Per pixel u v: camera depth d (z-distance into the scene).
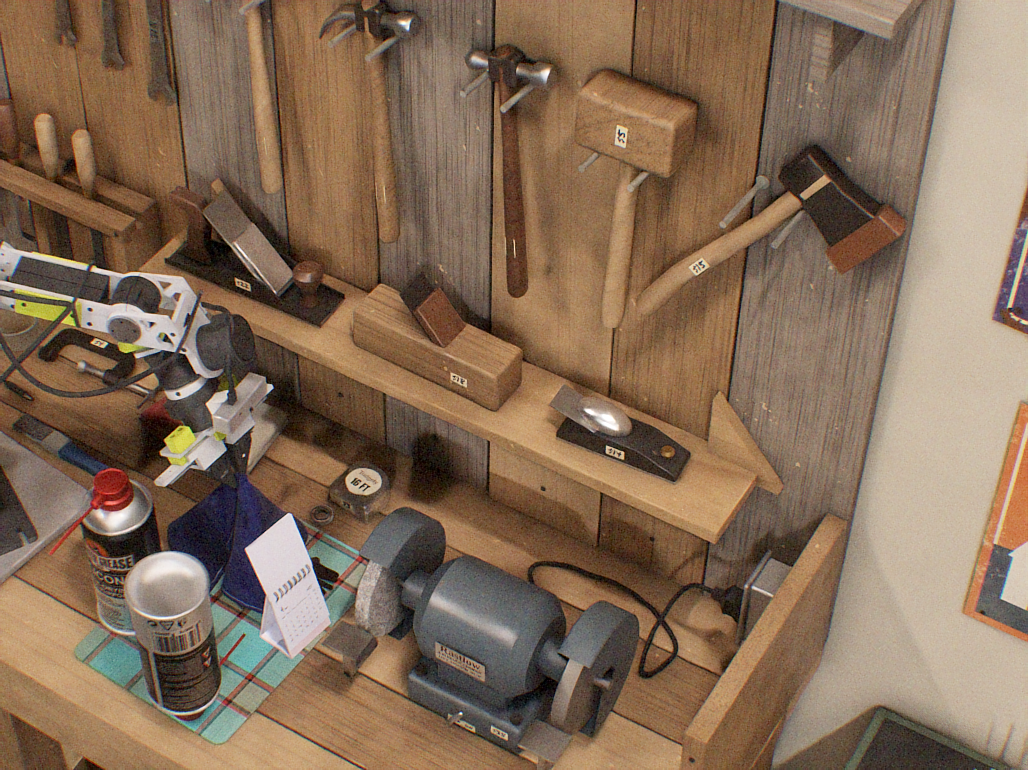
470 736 2.426
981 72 1.878
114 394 2.838
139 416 2.807
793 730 2.690
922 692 2.493
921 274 2.076
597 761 2.402
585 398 2.355
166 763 2.408
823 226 2.036
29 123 2.753
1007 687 2.400
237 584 2.505
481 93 2.237
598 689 2.354
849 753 2.654
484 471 2.672
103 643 2.512
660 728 2.439
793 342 2.211
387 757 2.401
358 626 2.402
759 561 2.476
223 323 2.333
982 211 1.981
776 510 2.399
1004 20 1.827
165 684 2.334
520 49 2.163
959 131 1.936
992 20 1.835
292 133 2.457
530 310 2.421
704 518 2.299
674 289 2.190
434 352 2.408
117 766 2.552
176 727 2.426
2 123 2.692
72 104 2.670
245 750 2.404
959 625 2.379
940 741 2.500
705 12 1.991
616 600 2.583
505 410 2.419
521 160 2.269
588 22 2.086
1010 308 2.031
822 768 2.708
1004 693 2.409
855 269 2.094
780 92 2.003
